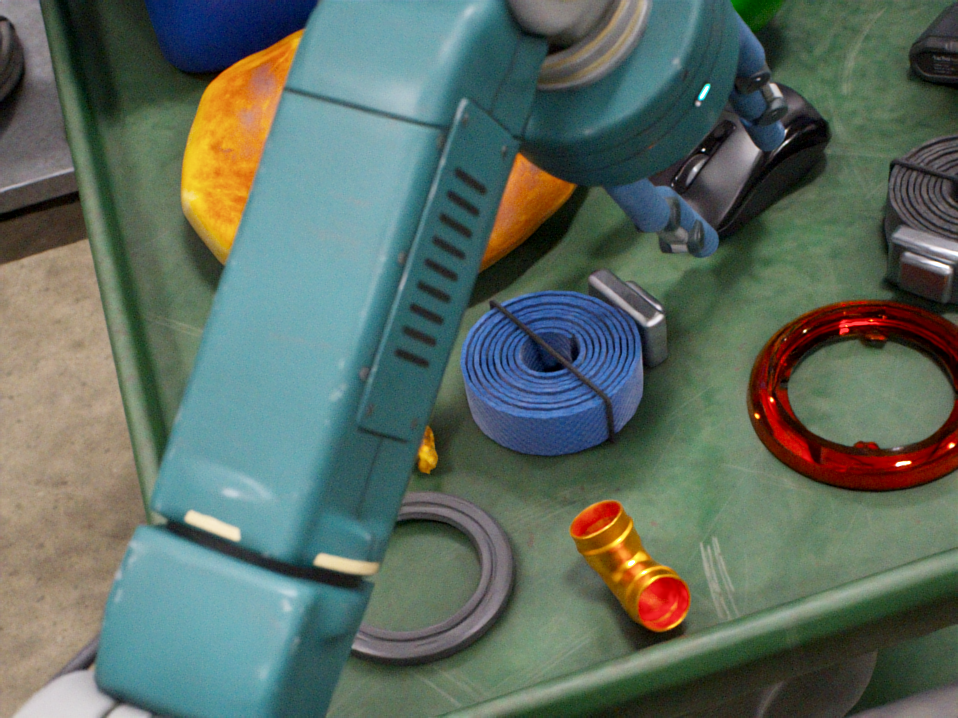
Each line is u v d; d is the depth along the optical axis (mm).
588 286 739
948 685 508
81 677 479
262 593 457
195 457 470
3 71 2106
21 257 2094
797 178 796
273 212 465
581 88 556
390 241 452
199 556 461
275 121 467
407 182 451
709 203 771
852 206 787
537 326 725
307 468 457
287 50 849
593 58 537
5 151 2039
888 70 847
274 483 460
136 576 463
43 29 2198
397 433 490
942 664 1316
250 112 828
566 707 603
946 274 718
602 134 555
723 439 706
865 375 719
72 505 1820
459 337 764
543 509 694
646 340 722
